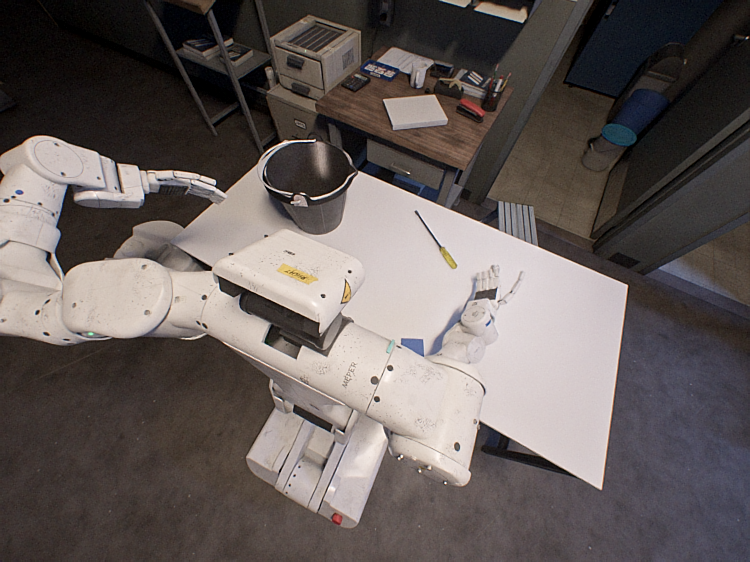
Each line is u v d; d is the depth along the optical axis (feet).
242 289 0.906
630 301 6.230
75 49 10.350
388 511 4.343
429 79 5.011
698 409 5.211
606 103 9.927
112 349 5.339
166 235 4.015
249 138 8.354
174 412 4.876
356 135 6.373
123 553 4.011
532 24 4.268
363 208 3.872
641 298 6.276
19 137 8.014
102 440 4.645
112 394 4.974
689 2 7.595
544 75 4.655
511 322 3.158
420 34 5.107
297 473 3.528
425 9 4.787
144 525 4.162
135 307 1.118
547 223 7.212
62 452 4.548
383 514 4.323
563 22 4.088
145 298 1.126
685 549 4.257
